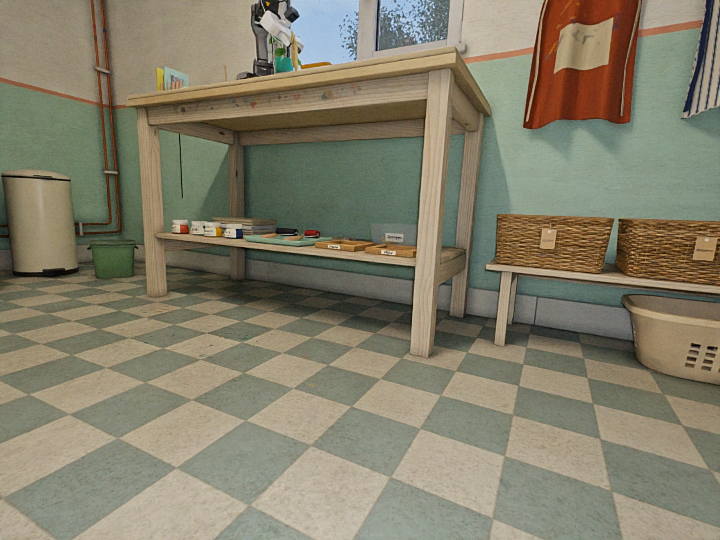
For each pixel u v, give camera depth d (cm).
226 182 226.3
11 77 218.9
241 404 86.1
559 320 150.9
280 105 130.8
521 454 72.6
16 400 85.4
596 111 131.3
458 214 156.8
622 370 114.1
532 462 70.5
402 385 98.2
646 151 133.1
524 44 145.9
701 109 121.4
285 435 75.3
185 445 71.4
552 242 118.7
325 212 196.8
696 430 84.1
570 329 149.5
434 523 56.0
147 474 63.8
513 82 149.1
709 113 124.8
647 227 107.7
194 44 223.7
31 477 62.7
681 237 105.1
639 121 133.0
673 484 66.9
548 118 138.6
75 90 246.4
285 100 129.6
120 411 82.0
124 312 151.6
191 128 183.8
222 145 223.9
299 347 121.3
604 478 67.3
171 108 155.8
